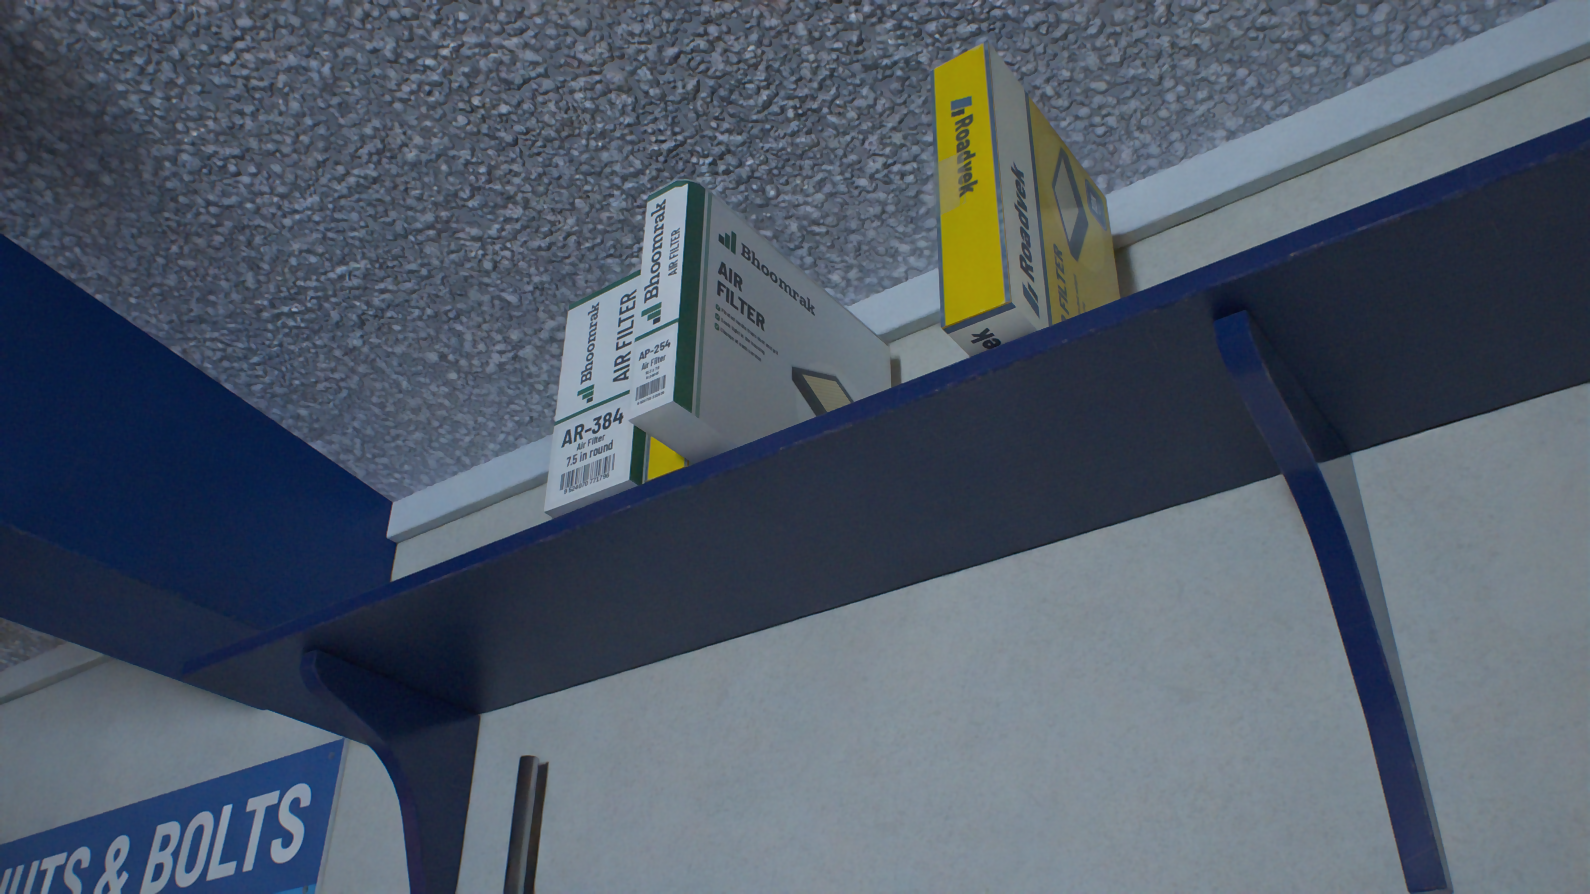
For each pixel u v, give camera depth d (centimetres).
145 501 136.4
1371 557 89.6
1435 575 88.1
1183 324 82.9
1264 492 97.9
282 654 126.2
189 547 138.9
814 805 109.2
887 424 92.5
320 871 142.2
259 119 118.6
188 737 170.5
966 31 105.6
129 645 146.7
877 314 127.3
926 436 93.8
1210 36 104.1
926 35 106.2
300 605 147.7
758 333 105.7
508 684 131.8
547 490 108.0
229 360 144.7
